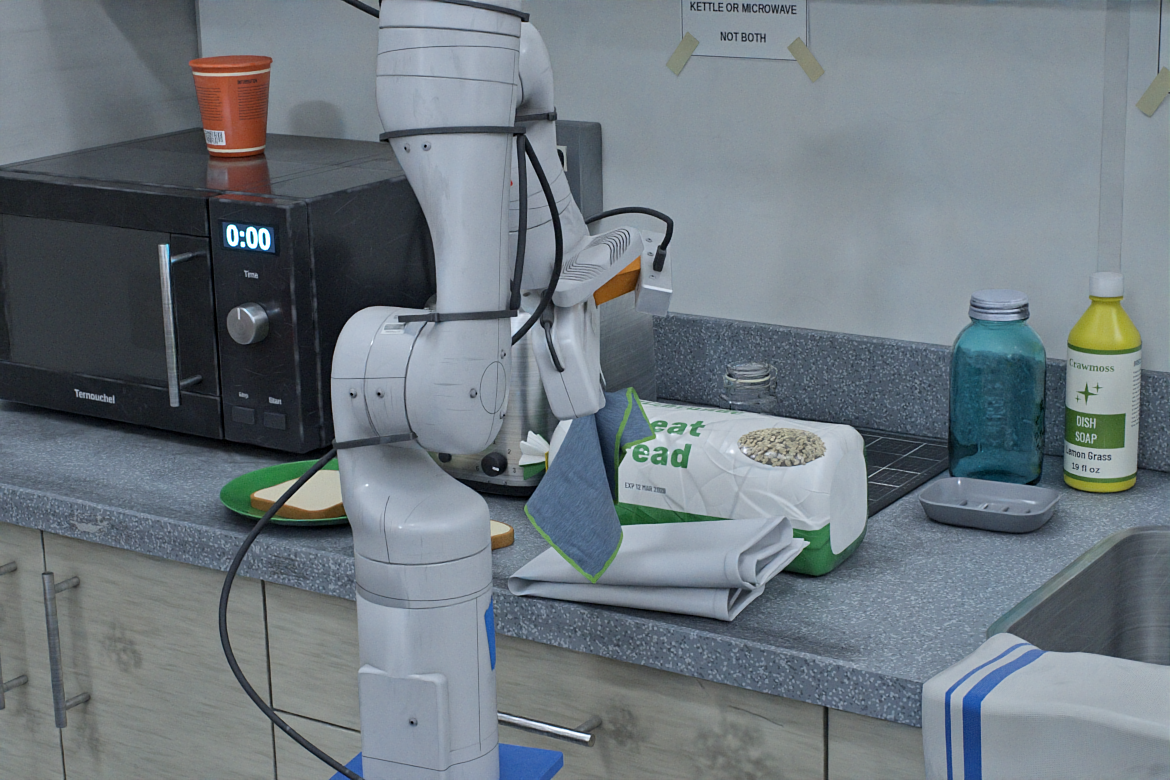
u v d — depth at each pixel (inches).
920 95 90.89
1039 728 65.59
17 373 100.08
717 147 96.82
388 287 94.68
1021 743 66.03
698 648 72.37
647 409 80.66
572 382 67.18
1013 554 79.04
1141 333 87.92
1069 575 76.62
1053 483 86.93
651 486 78.91
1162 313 87.25
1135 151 86.36
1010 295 85.05
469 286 55.51
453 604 57.51
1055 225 88.91
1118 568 80.31
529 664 77.96
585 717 77.09
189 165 98.81
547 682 77.68
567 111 100.78
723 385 91.48
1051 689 66.60
